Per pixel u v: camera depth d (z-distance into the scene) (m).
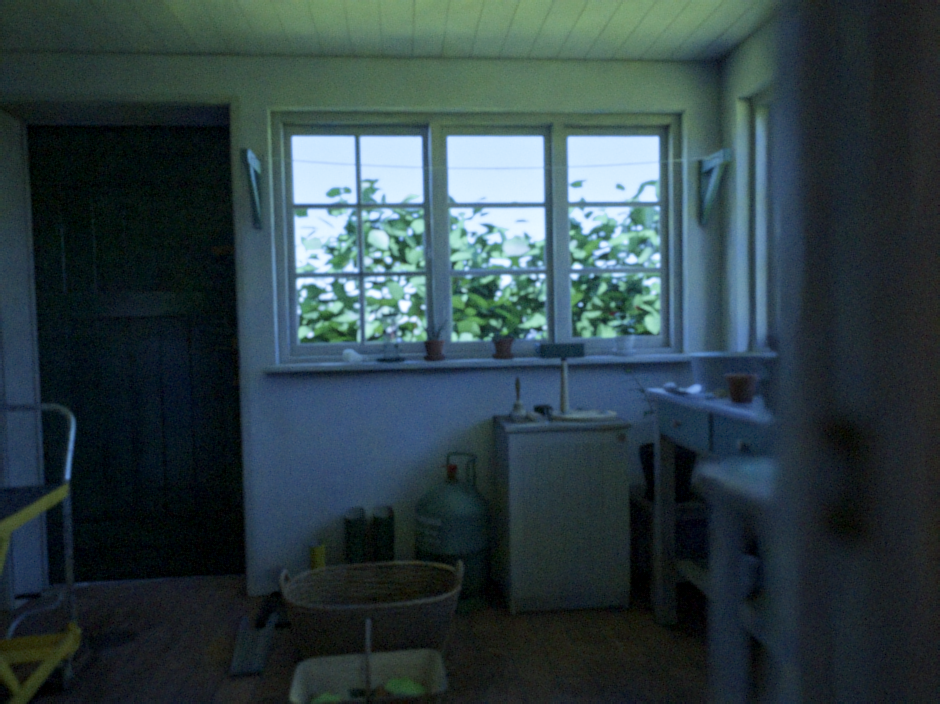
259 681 2.187
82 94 2.754
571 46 2.794
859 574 0.364
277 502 2.896
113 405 3.053
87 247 3.018
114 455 3.062
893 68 0.344
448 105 2.896
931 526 0.342
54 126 2.987
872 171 0.346
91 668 2.302
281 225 2.912
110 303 3.018
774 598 0.449
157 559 3.096
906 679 0.346
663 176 3.105
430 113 2.950
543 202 3.063
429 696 1.875
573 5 2.439
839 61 0.370
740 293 2.885
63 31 2.567
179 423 3.081
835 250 0.377
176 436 3.083
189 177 3.028
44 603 2.875
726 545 0.757
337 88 2.853
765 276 2.850
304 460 2.899
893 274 0.348
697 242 3.015
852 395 0.366
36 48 2.714
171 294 3.040
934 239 0.337
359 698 2.064
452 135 3.019
